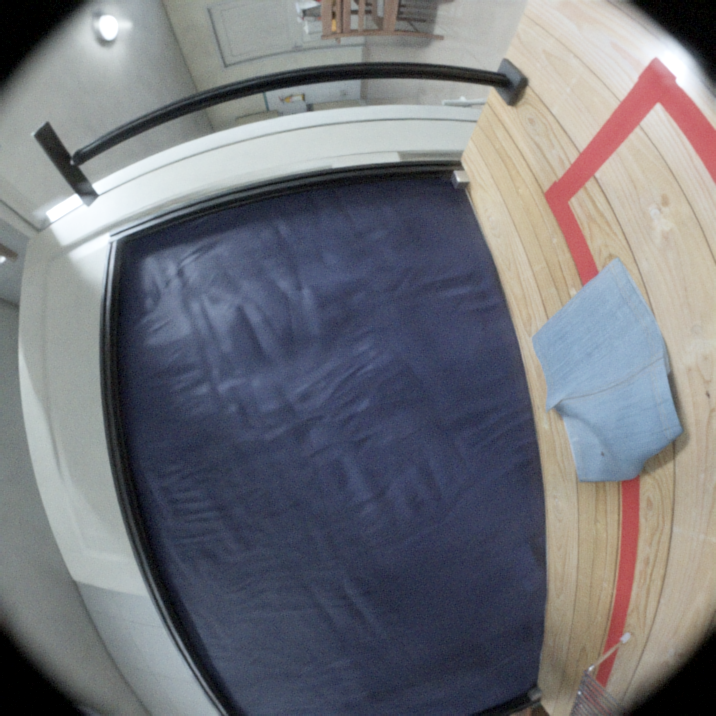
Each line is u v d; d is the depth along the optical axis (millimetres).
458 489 461
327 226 529
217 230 523
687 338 174
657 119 125
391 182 551
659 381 194
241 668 378
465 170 528
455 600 426
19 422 764
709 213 117
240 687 367
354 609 420
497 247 502
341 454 468
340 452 468
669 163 138
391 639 407
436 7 1210
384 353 495
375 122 615
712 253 126
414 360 492
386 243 531
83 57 786
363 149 606
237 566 425
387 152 609
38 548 639
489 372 493
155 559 416
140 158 1912
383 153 608
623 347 263
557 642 349
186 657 352
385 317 506
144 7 1134
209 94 256
